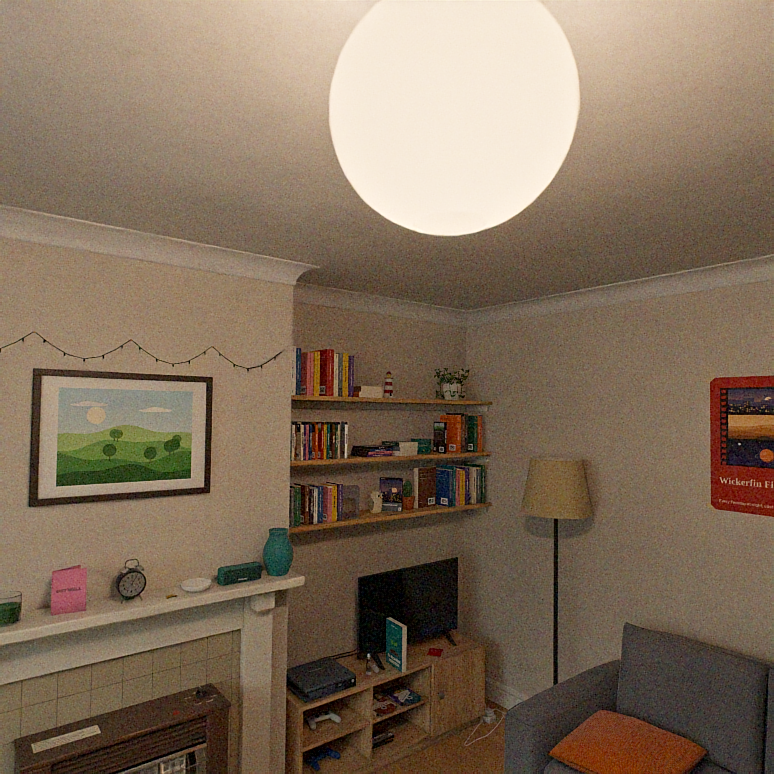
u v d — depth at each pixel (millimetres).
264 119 1313
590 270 2646
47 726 1999
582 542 3099
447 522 3700
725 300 2567
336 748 2892
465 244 2263
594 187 1682
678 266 2557
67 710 2038
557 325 3266
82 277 2105
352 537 3243
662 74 1122
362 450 3105
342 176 1625
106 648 2095
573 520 3147
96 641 2075
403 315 3492
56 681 2018
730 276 2538
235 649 2425
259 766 2444
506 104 672
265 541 2534
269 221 2018
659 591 2763
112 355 2163
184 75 1144
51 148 1472
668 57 1068
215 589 2243
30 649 1950
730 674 2199
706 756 2213
